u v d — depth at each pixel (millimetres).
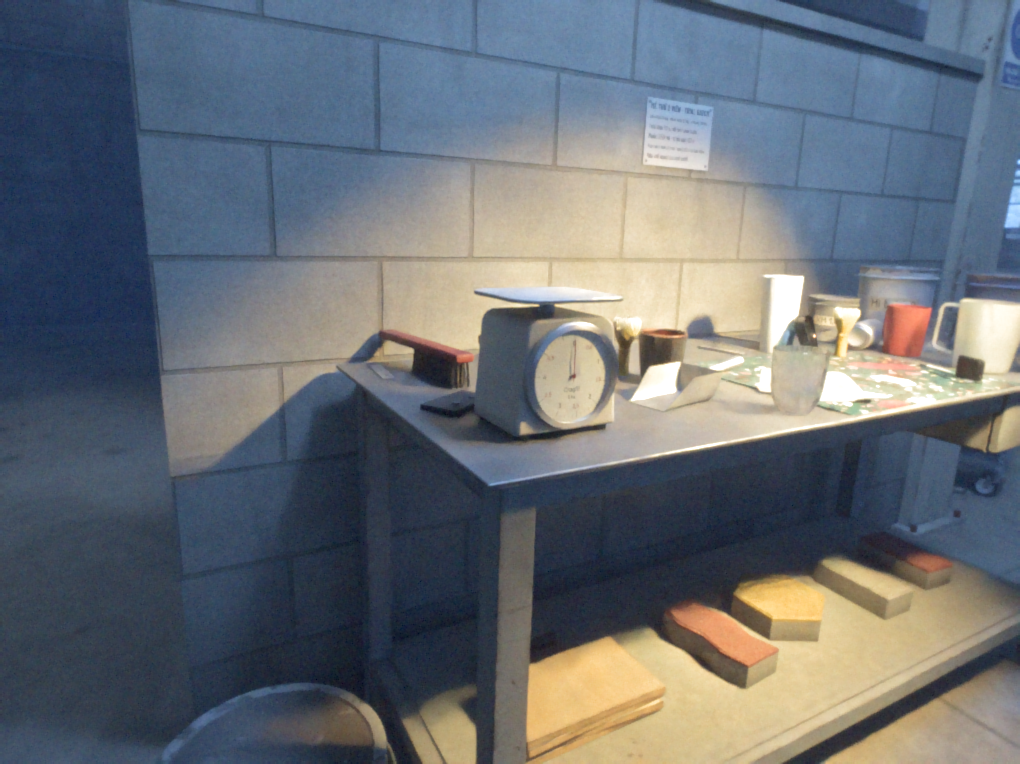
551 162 1403
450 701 1219
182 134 1063
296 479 1281
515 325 811
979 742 1399
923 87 1959
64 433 3220
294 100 1133
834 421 952
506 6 1280
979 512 2598
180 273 1105
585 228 1482
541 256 1442
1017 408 1285
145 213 1062
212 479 1204
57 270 6383
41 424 3349
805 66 1705
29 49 5868
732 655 1286
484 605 786
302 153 1158
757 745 1137
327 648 1395
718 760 1100
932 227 2139
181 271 1105
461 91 1273
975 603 1604
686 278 1664
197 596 1237
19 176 6086
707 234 1666
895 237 2053
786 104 1701
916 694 1542
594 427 880
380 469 1245
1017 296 1455
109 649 1617
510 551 748
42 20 5925
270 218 1155
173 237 1089
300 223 1182
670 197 1582
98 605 1799
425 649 1367
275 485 1264
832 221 1890
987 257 2259
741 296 1775
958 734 1420
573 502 1643
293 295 1203
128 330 6246
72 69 6104
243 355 1183
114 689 1480
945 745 1388
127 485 2615
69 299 6482
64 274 6418
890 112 1910
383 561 1291
